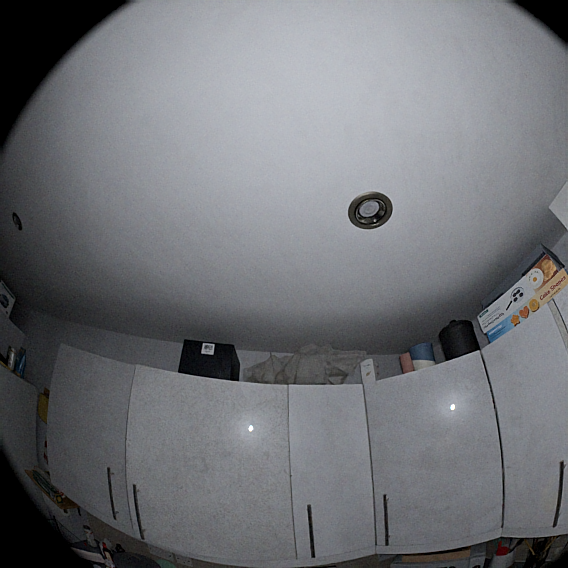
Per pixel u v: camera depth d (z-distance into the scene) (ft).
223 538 1.179
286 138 1.066
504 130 0.846
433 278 2.267
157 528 0.922
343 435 2.303
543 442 0.951
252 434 2.064
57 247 1.230
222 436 1.940
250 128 0.982
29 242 0.915
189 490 1.428
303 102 0.883
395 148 1.127
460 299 2.686
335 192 1.409
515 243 1.774
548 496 0.537
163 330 3.004
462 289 2.482
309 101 0.880
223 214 1.476
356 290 2.385
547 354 1.218
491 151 1.019
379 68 0.695
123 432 1.557
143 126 0.765
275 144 1.091
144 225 1.409
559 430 0.832
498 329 1.939
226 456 1.823
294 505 1.687
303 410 2.390
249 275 2.078
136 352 3.047
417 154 1.148
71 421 1.213
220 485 1.598
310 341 3.464
